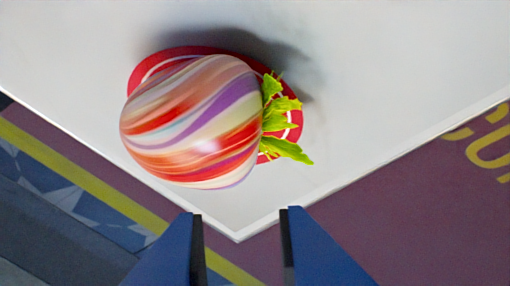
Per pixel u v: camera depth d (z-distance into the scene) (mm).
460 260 1710
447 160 1549
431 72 367
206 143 352
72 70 400
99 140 427
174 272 238
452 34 354
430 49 360
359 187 1629
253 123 354
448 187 1591
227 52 378
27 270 1981
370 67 371
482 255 1691
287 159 414
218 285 1899
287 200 432
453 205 1618
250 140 355
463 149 1527
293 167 416
